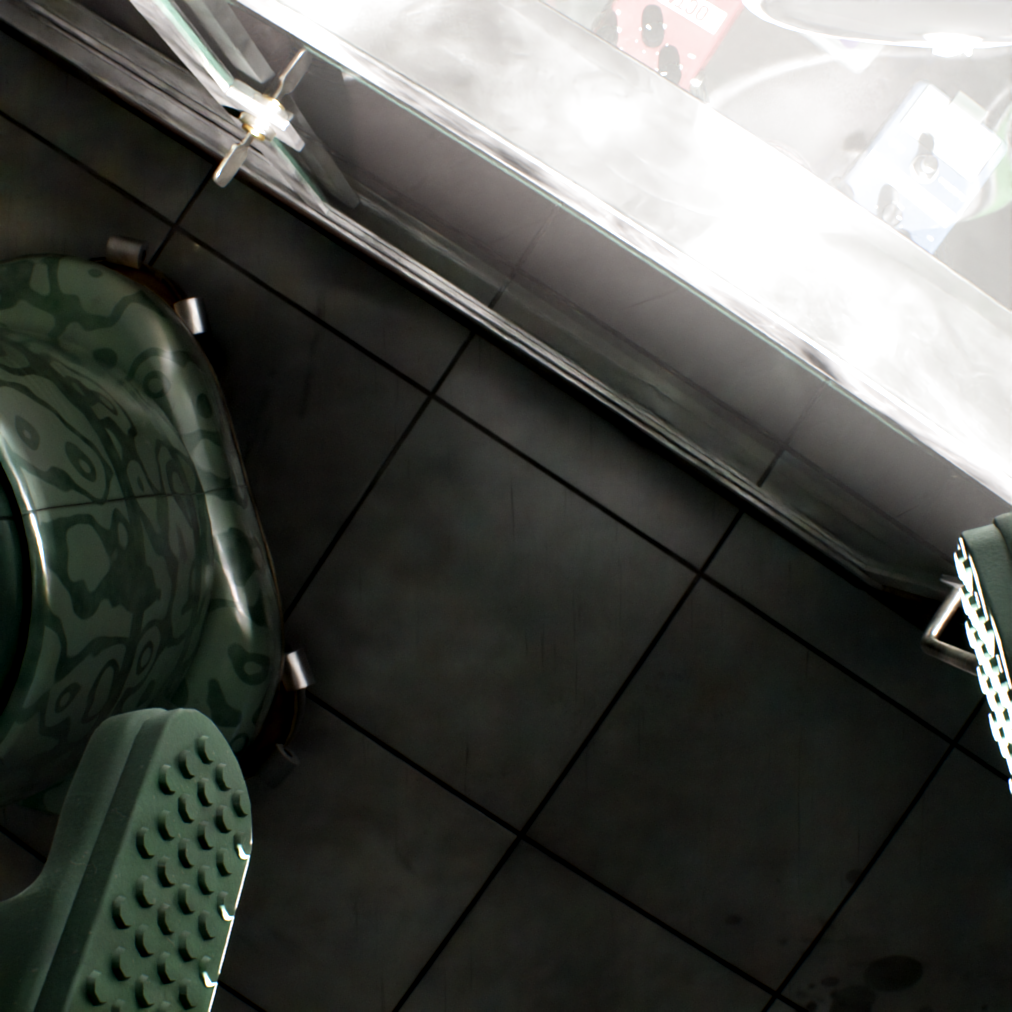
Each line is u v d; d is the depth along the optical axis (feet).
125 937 0.369
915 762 4.099
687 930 4.128
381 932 4.167
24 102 4.209
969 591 0.385
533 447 4.144
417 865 4.162
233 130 3.364
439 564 4.157
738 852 4.122
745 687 4.120
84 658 2.586
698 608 4.125
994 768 4.090
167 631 2.990
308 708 4.175
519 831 4.150
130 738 0.422
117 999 0.356
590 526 4.138
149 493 2.897
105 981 0.349
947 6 0.889
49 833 4.211
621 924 4.136
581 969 4.142
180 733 0.433
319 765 4.174
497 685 4.151
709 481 3.592
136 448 2.932
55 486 2.501
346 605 4.169
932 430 1.215
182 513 3.098
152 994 0.369
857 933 4.106
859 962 4.106
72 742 2.728
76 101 4.201
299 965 4.178
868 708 4.104
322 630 4.172
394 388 4.161
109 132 4.196
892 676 4.101
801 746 4.113
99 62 3.452
